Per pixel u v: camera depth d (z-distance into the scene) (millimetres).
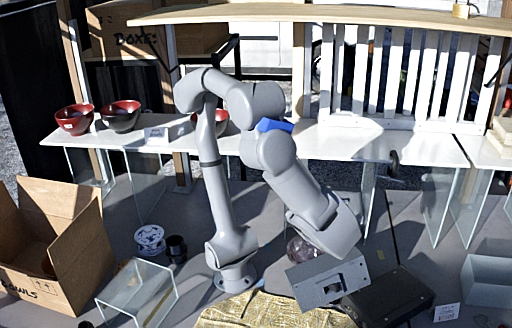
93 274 853
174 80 1067
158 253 955
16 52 1044
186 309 820
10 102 1037
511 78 1817
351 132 965
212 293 861
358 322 746
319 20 718
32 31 1102
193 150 910
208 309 812
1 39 970
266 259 954
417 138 927
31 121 1150
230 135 970
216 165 777
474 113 3382
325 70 927
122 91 1775
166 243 922
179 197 1204
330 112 1007
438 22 681
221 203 798
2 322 760
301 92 1020
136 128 1032
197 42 1109
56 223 938
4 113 3804
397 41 858
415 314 760
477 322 729
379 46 896
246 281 879
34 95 1157
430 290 772
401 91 3187
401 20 688
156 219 1108
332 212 629
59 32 1242
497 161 814
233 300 830
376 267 909
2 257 898
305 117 1060
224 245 812
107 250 910
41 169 1210
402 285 790
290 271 799
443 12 822
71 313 783
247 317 797
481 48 2112
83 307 814
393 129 975
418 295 762
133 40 1139
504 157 821
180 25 1090
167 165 2671
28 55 1101
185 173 1229
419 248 956
